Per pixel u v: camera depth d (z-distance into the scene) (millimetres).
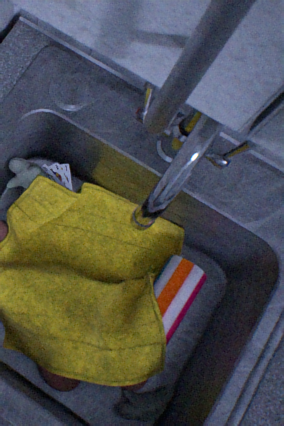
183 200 914
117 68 936
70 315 906
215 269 1020
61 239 1034
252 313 858
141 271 1017
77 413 949
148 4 280
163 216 1003
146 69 327
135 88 942
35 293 928
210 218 910
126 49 322
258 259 906
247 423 787
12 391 799
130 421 945
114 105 930
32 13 349
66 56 956
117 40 320
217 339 920
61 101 925
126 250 1029
